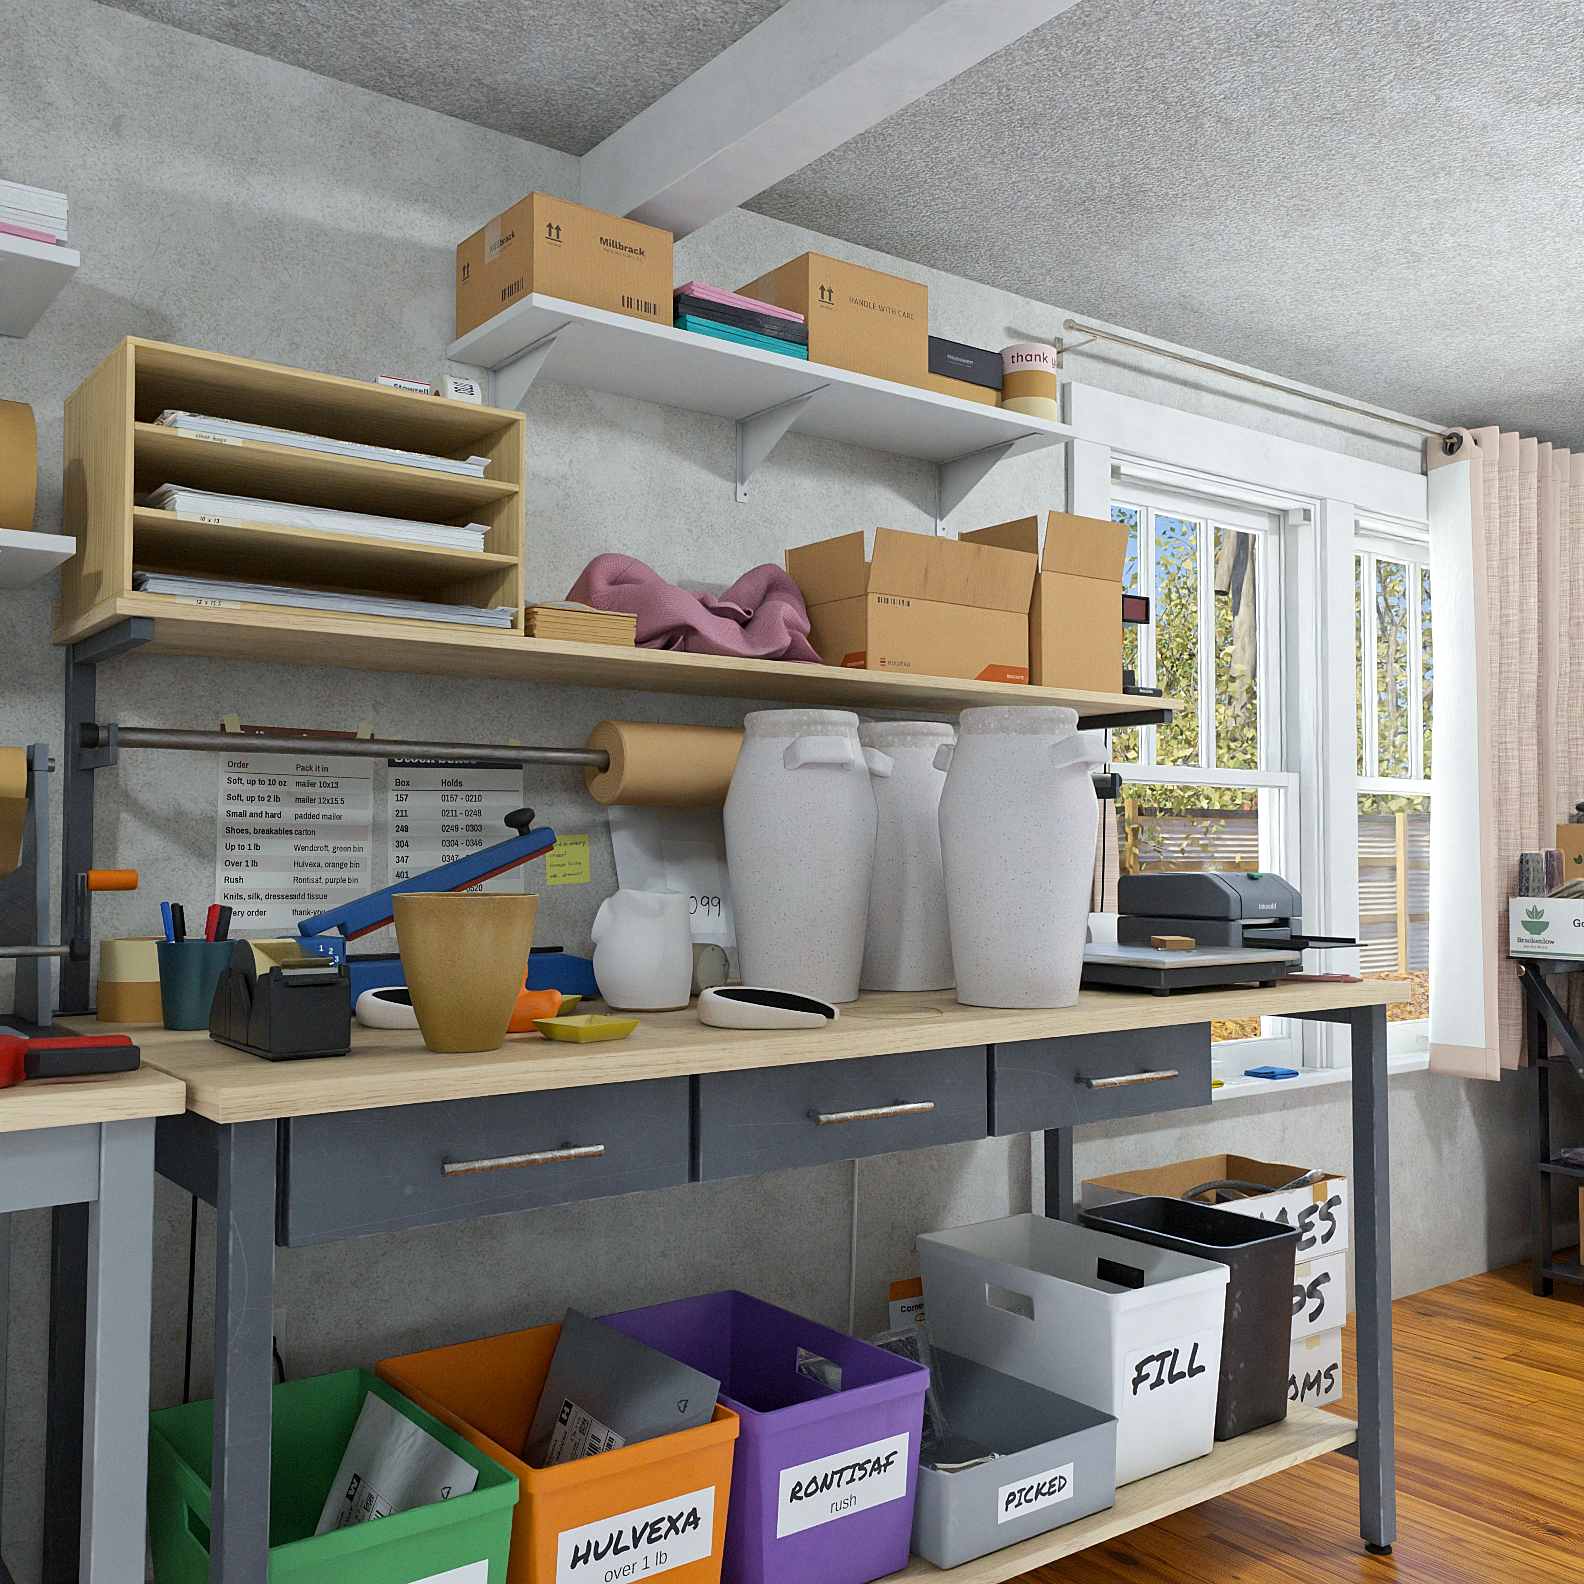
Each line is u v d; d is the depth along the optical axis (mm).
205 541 1828
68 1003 1891
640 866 2397
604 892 2421
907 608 2390
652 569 2257
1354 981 2381
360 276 2208
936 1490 1927
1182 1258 2366
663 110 2232
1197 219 2669
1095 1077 2006
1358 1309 2397
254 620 1754
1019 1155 2961
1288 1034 3585
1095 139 2372
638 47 2104
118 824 1988
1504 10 2019
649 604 2178
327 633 1813
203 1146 1566
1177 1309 2229
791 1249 2623
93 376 1806
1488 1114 3998
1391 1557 2359
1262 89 2220
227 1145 1342
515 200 2362
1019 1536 1995
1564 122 2326
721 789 2273
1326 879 3586
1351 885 3626
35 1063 1318
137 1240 1330
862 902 2057
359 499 2014
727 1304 2265
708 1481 1743
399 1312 2198
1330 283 2969
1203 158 2437
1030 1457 2007
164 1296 2007
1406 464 3853
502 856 2017
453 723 2274
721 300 2277
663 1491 1706
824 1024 1739
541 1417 1970
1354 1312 3608
